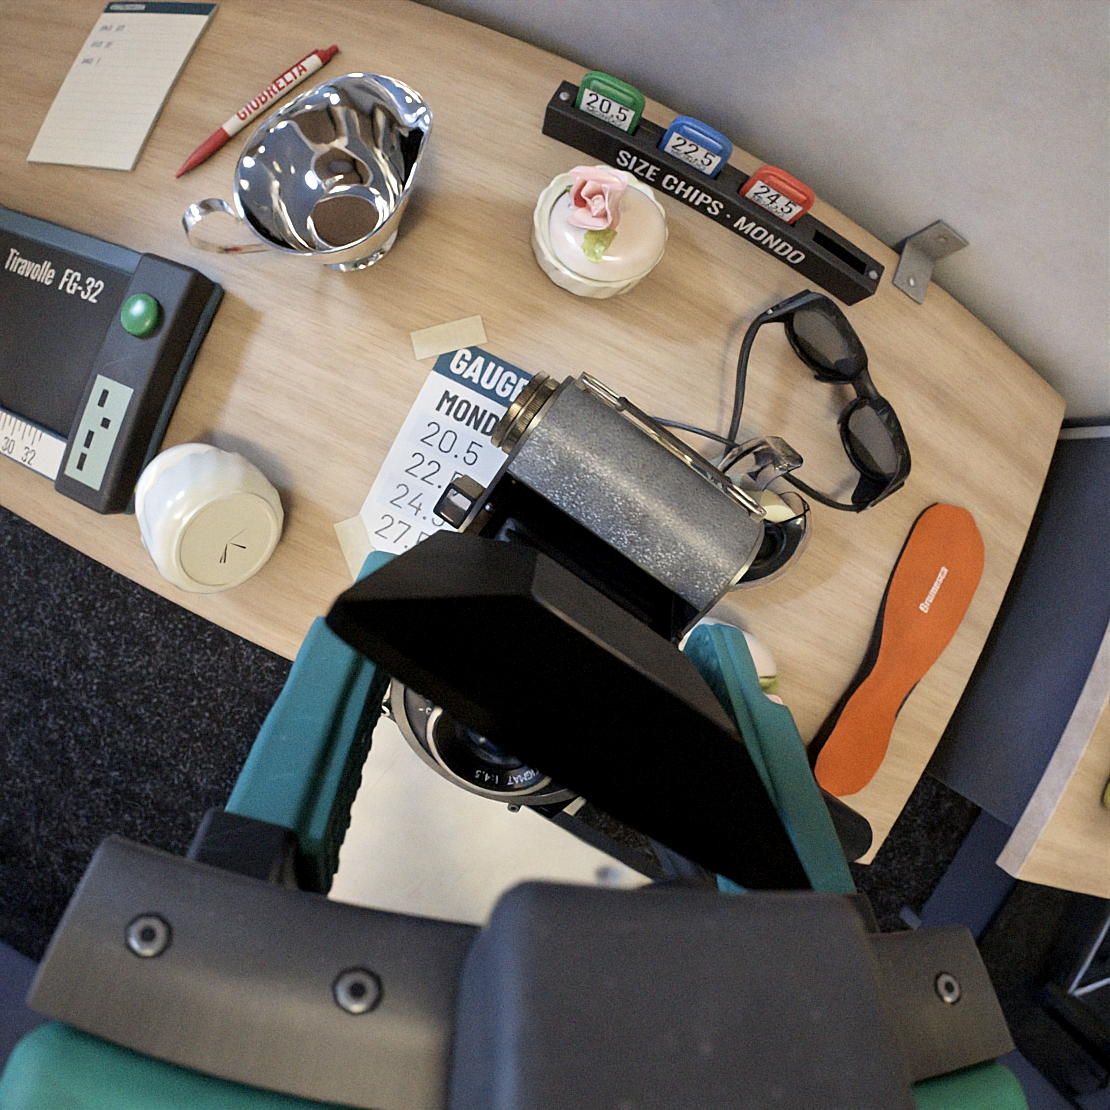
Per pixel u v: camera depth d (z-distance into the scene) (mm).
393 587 64
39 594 1116
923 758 418
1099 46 150
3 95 262
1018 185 261
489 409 345
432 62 312
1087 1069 759
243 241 312
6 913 1170
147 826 1211
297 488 335
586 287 317
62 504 313
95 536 319
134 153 287
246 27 289
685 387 359
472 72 317
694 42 285
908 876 1532
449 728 125
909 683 402
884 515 388
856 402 334
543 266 322
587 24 302
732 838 63
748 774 71
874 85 254
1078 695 348
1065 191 241
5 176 275
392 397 337
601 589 164
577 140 321
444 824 571
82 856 1192
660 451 156
